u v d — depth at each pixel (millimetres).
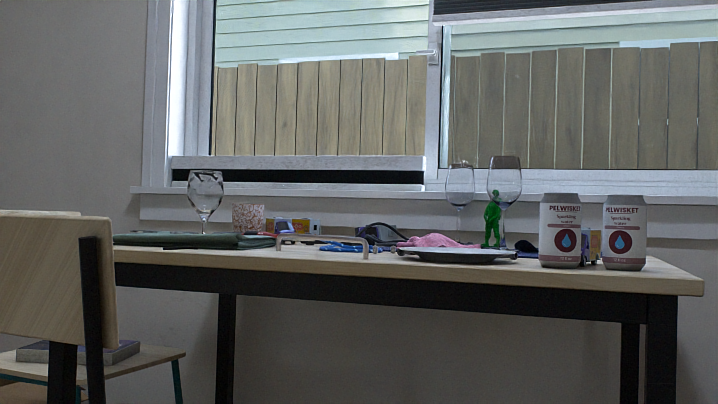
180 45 2221
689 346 1677
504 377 1817
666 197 1662
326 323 1982
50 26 2334
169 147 2175
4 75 2393
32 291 838
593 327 1749
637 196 1065
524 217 1796
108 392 2216
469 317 1851
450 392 1861
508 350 1815
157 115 2176
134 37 2223
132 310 2196
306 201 1996
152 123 2175
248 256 1163
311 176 2031
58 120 2312
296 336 2011
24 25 2370
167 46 2171
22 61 2369
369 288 1133
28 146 2350
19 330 855
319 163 2012
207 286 1230
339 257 1189
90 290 768
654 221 1696
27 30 2366
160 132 2171
